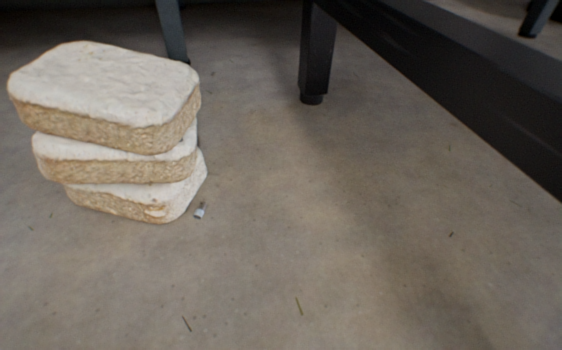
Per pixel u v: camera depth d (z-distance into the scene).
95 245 0.329
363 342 0.264
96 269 0.308
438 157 0.457
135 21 0.886
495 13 1.057
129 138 0.264
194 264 0.315
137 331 0.266
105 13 0.934
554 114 0.152
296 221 0.360
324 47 0.488
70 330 0.265
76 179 0.294
